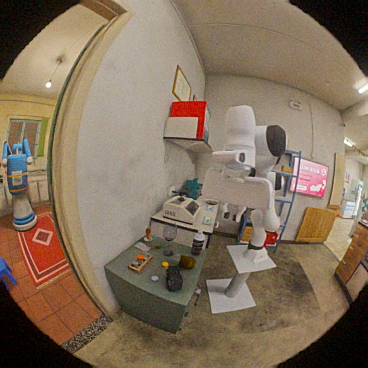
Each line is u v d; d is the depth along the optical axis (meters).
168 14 0.417
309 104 1.351
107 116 0.453
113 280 0.495
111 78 0.390
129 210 0.722
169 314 0.412
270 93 1.605
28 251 0.573
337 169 1.257
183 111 0.925
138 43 0.408
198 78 1.534
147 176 0.862
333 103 1.001
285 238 1.789
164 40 0.580
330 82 0.619
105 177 0.521
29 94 0.864
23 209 0.852
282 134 0.279
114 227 0.606
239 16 0.430
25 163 0.905
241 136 0.287
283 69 1.095
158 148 0.936
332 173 1.349
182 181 1.619
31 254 0.578
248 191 0.289
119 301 0.550
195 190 1.529
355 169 2.337
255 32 0.616
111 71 0.371
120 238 0.656
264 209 0.257
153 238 0.870
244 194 0.296
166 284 0.483
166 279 0.516
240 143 0.285
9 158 0.557
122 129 0.562
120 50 0.343
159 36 0.512
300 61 0.710
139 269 0.524
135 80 0.529
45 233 1.081
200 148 1.364
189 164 1.797
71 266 0.430
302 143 1.551
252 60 1.207
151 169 0.896
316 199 1.534
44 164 2.030
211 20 0.610
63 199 0.319
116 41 0.289
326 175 1.390
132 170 0.702
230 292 0.864
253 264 0.741
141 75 0.553
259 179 0.263
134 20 0.263
